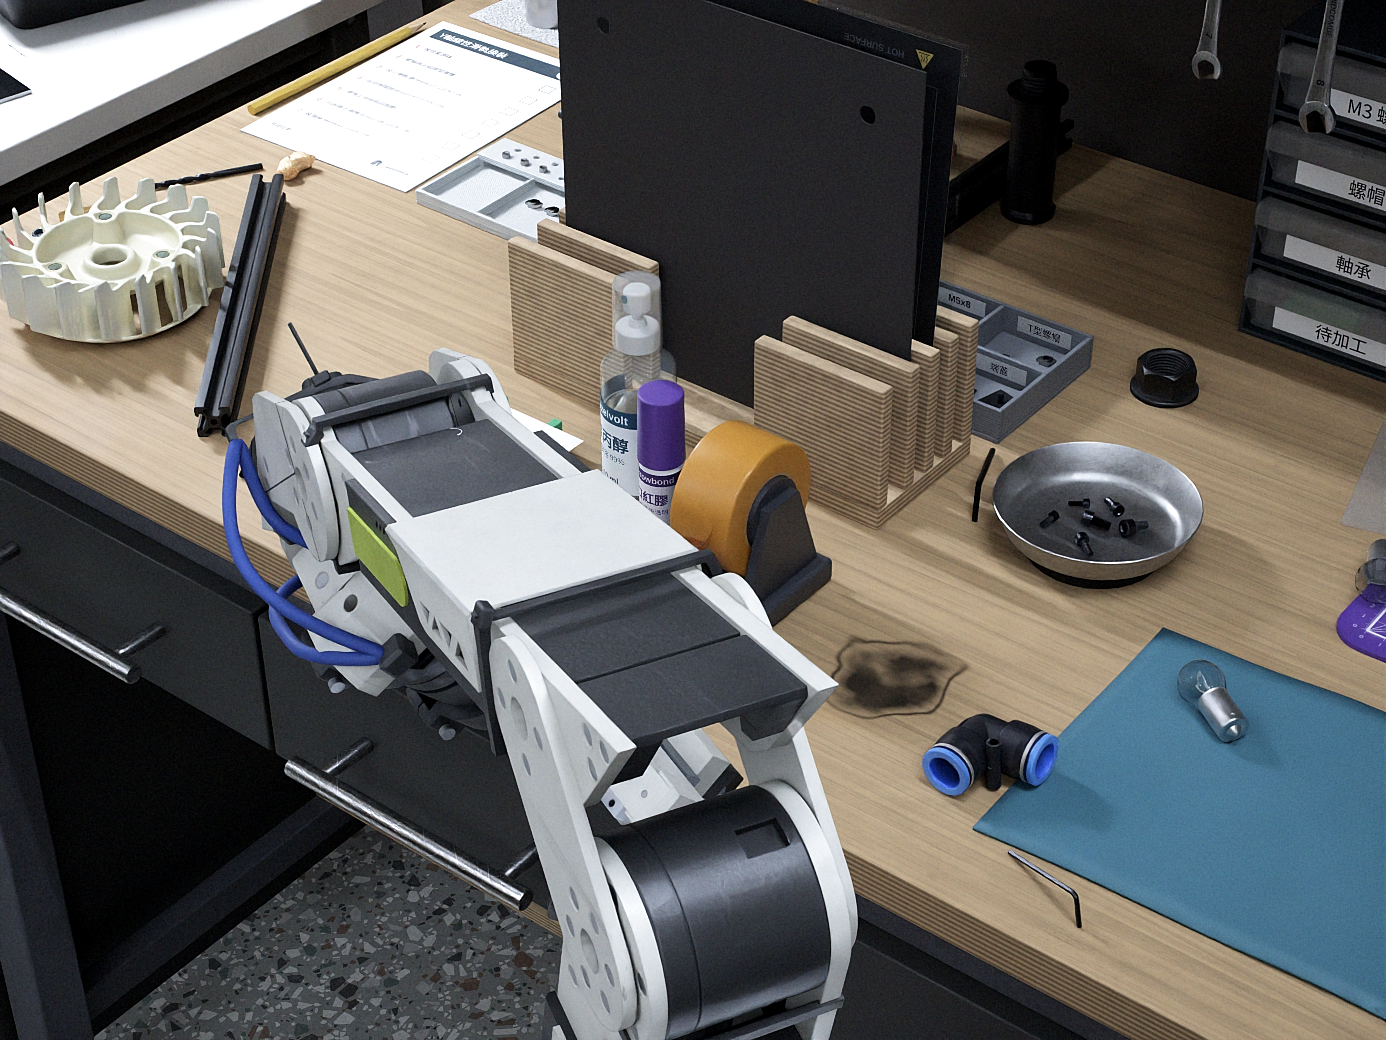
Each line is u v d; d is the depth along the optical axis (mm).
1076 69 1667
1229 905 1101
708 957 643
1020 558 1310
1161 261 1555
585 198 1408
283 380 1452
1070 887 1115
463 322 1503
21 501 1490
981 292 1527
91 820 1879
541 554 717
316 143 1686
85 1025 1884
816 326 1332
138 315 1511
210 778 1974
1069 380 1441
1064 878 1119
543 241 1427
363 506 776
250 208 1575
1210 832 1137
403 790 1375
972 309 1489
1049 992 1094
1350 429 1405
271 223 1560
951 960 1161
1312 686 1220
